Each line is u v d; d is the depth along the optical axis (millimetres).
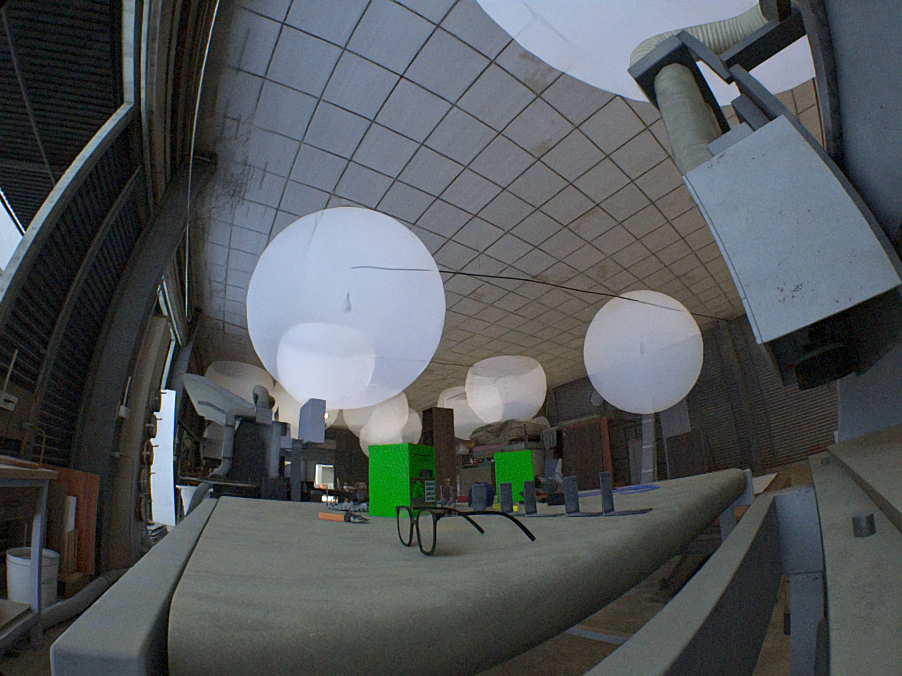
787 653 690
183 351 5684
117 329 2074
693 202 4112
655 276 5958
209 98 2379
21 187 1830
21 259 934
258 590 176
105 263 2109
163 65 1464
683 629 223
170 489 3935
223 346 7909
